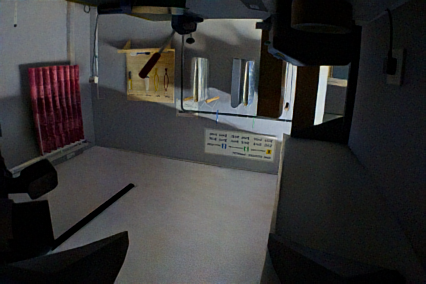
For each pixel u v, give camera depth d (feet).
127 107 11.300
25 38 7.602
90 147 12.216
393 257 0.974
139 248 5.624
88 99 11.627
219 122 10.180
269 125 9.602
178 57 9.915
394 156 1.554
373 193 1.607
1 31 6.550
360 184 1.751
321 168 2.051
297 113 3.093
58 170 9.426
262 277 0.921
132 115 11.335
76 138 10.188
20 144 8.175
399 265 0.916
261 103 3.202
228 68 9.455
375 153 1.949
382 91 1.886
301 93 3.007
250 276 4.917
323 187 1.713
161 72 10.247
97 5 2.054
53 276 0.240
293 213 1.398
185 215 7.106
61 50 9.448
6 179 0.887
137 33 10.134
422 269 0.858
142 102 10.987
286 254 0.401
